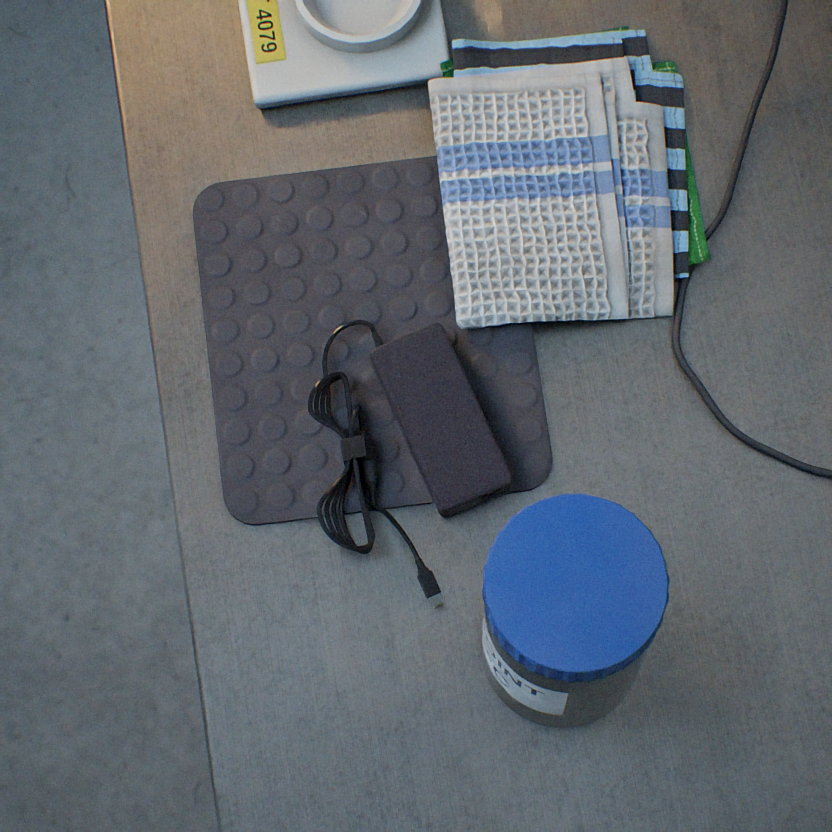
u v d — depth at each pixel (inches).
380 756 50.87
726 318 53.94
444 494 51.83
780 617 51.78
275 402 53.25
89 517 88.41
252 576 52.11
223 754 50.89
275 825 50.42
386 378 52.56
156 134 55.41
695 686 51.31
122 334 90.65
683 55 55.99
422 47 55.56
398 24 55.11
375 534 52.39
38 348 90.49
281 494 52.58
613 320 53.93
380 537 52.37
